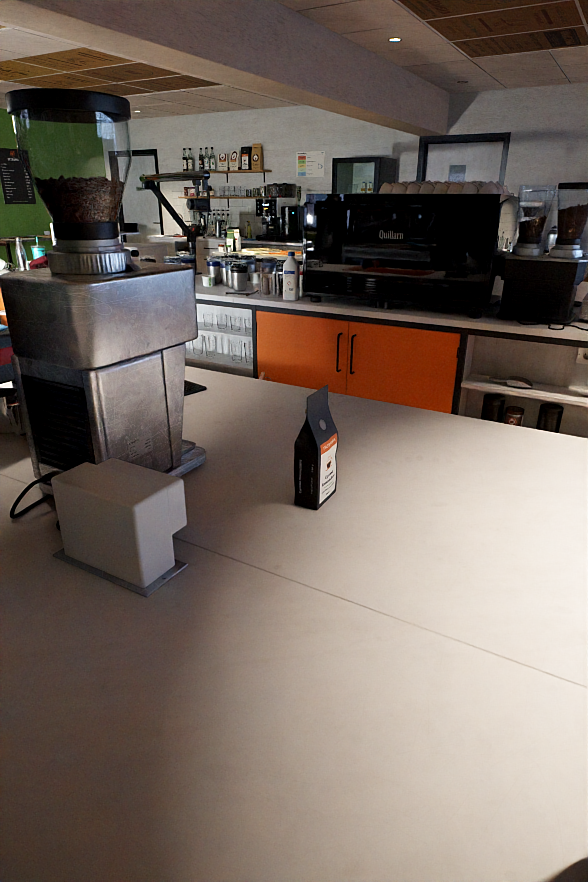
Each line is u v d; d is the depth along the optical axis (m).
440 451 1.277
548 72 5.218
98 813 0.523
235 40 3.145
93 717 0.620
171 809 0.527
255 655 0.705
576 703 0.640
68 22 2.354
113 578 0.840
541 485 1.127
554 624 0.759
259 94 6.434
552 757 0.578
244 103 7.022
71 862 0.484
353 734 0.602
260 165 7.618
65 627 0.749
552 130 5.943
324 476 1.022
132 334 0.946
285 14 3.481
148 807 0.528
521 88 5.951
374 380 2.980
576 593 0.818
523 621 0.764
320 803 0.533
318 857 0.489
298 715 0.623
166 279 0.989
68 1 2.264
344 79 4.253
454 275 2.651
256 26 3.272
